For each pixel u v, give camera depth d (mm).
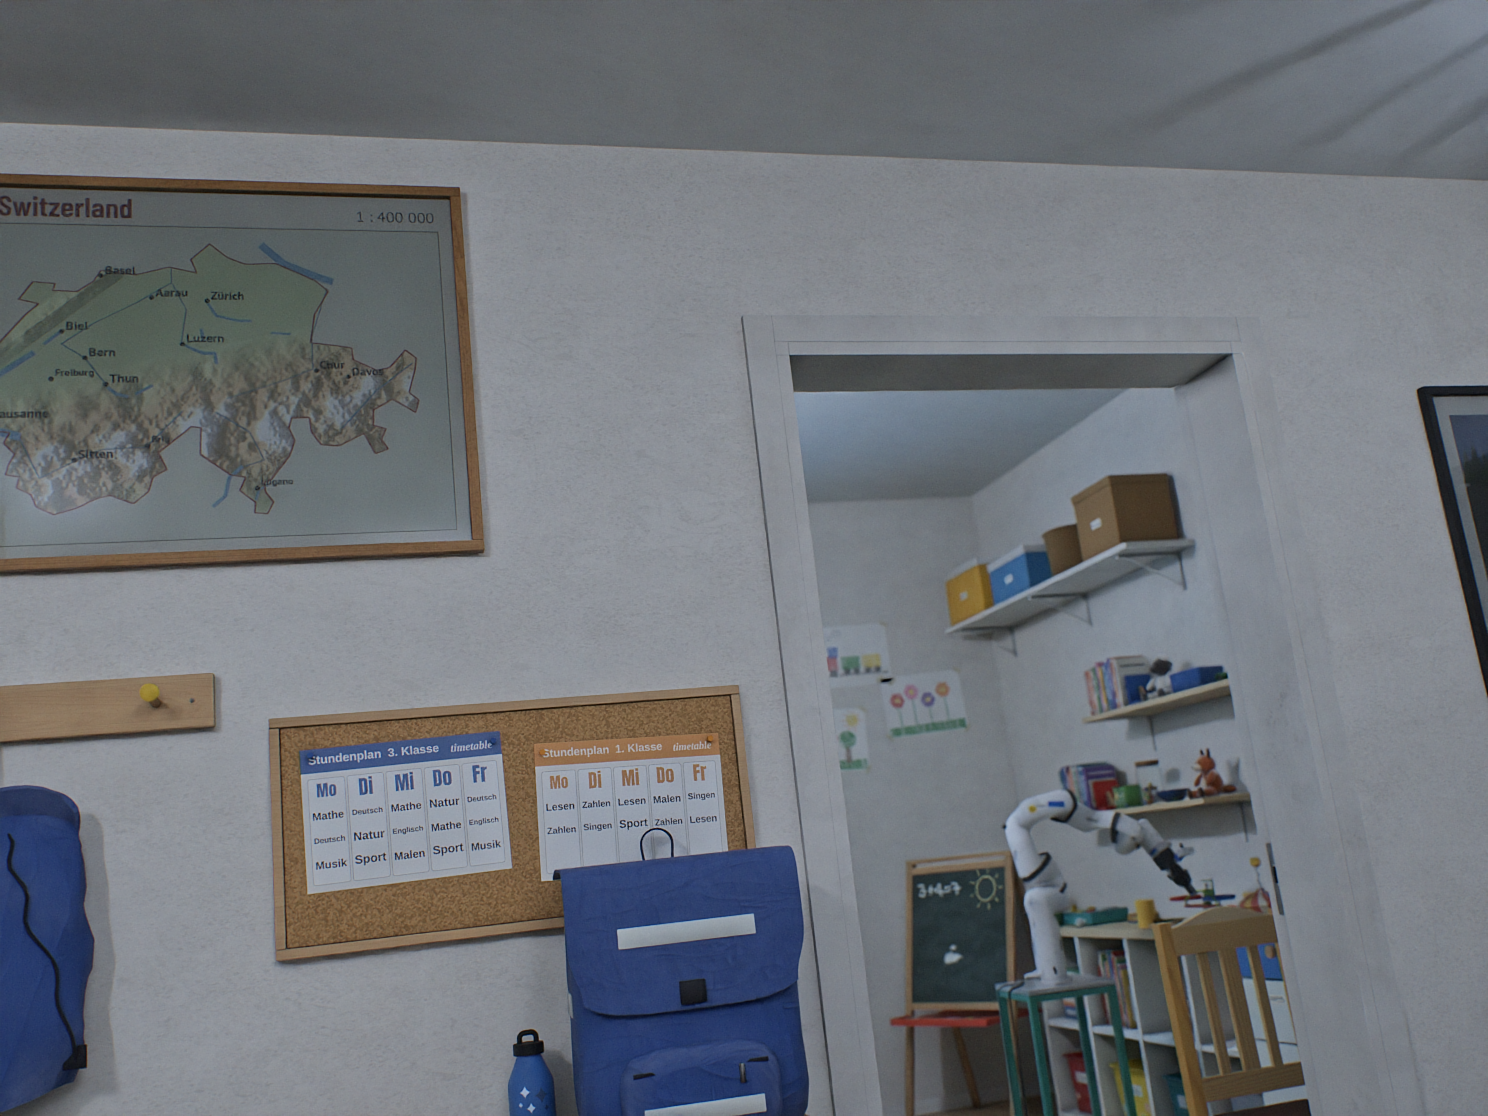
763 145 2474
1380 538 2642
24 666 1970
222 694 2030
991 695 6728
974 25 2181
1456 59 2443
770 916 1866
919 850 6438
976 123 2479
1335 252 2788
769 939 1859
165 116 2185
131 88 2103
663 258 2393
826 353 2414
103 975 1900
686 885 1857
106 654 2002
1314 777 2468
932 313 2507
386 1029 1976
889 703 6579
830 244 2487
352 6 1969
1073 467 5970
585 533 2234
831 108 2377
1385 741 2532
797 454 2352
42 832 1861
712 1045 1803
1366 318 2767
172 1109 1881
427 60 2115
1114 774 5622
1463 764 2564
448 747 2077
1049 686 6267
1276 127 2615
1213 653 5049
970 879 5955
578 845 2091
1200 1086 3328
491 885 2044
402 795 2043
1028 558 5839
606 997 1801
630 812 2124
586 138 2385
